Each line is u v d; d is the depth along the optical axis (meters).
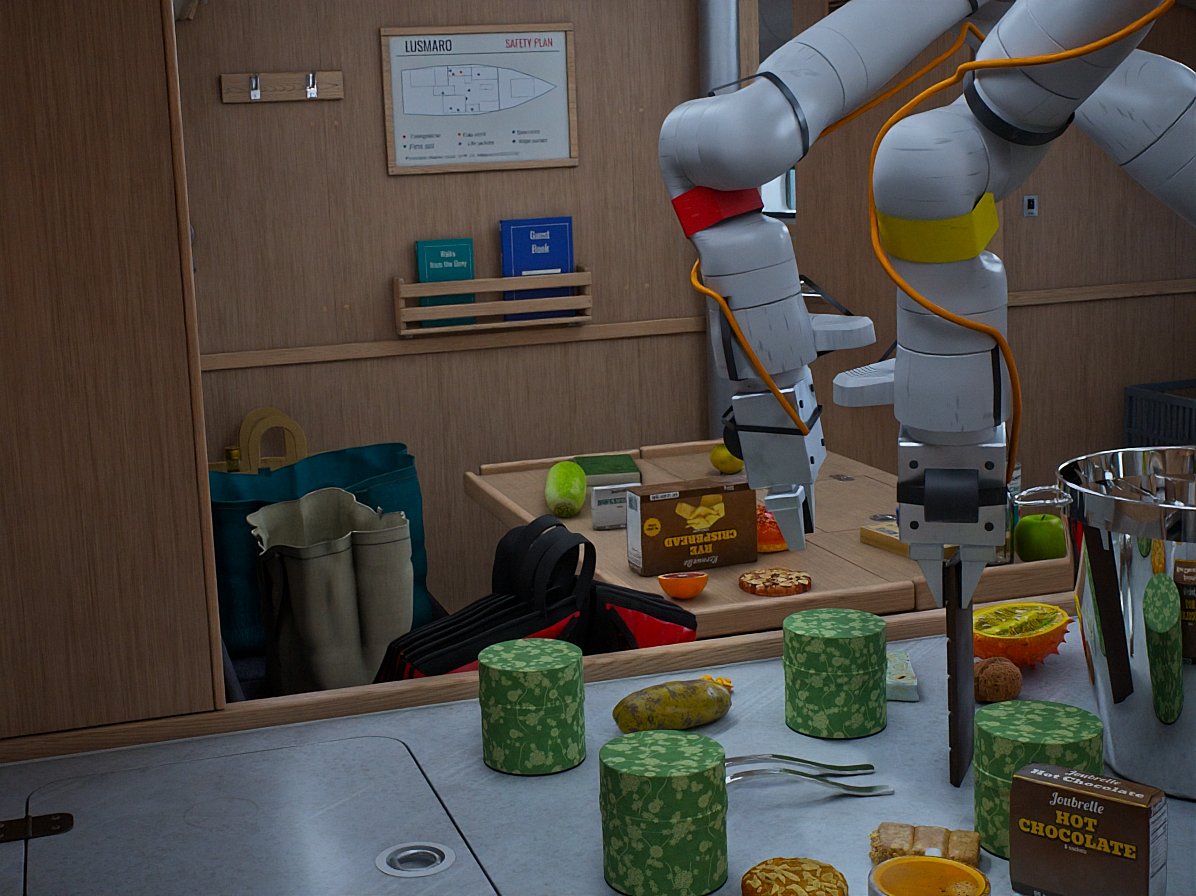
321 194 3.505
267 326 3.513
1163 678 1.073
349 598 2.429
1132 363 4.118
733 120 1.142
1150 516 1.044
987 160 0.998
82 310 1.227
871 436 4.304
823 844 1.053
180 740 1.290
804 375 1.209
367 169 3.524
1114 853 0.930
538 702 1.178
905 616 1.466
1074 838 0.945
